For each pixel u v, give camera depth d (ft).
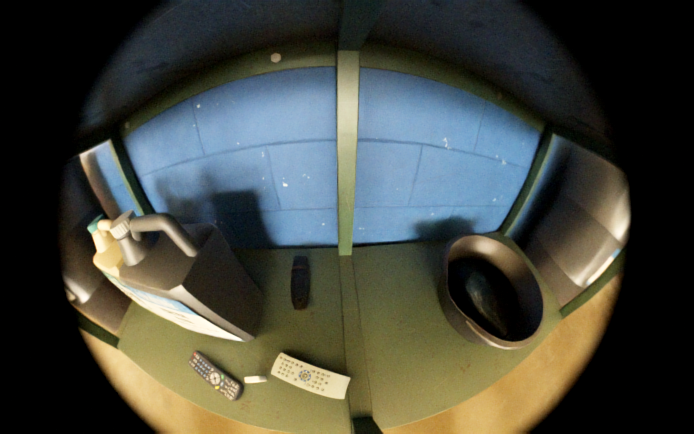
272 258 1.680
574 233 0.828
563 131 0.652
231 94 0.850
